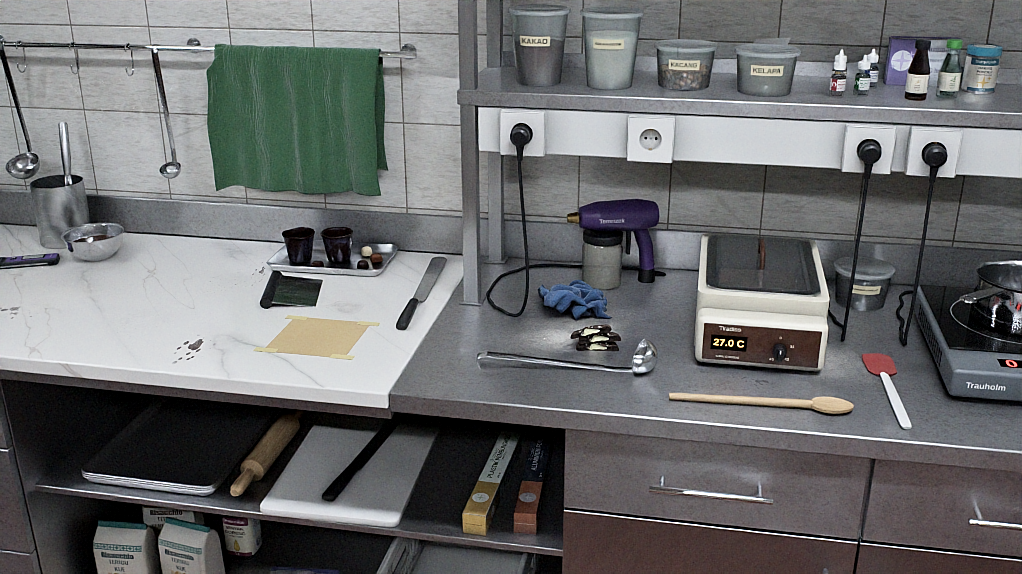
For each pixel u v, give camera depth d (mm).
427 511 1974
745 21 2045
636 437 1684
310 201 2389
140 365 1820
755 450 1649
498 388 1736
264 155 2301
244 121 2288
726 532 1718
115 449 2163
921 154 1767
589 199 2251
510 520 1946
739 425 1618
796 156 1835
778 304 1783
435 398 1709
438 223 2325
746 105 1814
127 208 2474
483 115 1922
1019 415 1642
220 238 2474
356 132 2224
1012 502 1594
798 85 1948
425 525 1932
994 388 1658
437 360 1837
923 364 1815
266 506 1964
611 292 2131
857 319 1999
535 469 2030
